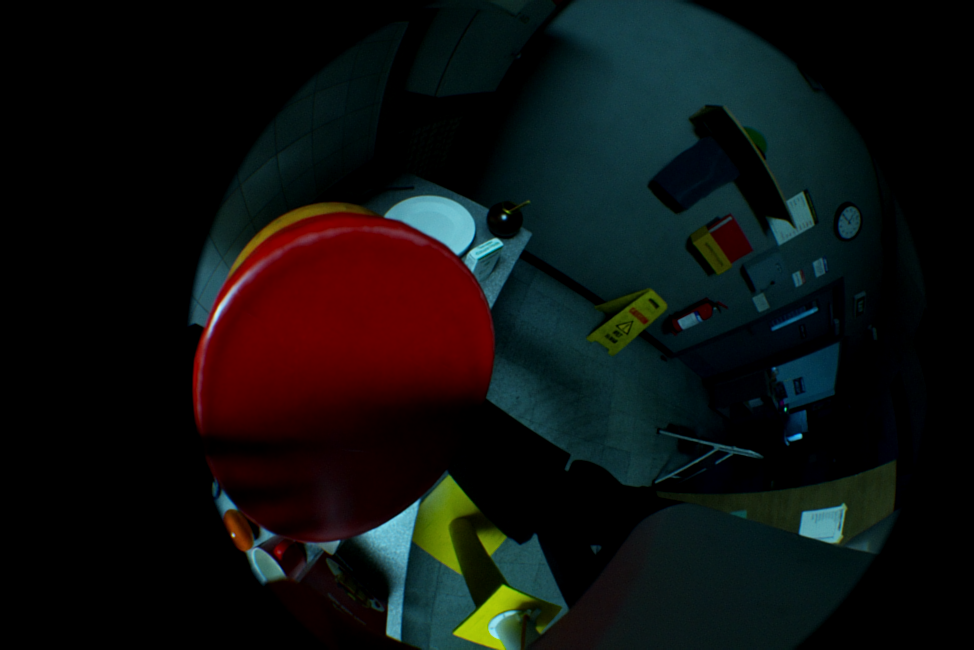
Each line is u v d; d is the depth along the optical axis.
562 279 1.833
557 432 1.438
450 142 0.611
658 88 0.493
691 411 2.408
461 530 0.789
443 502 0.935
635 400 1.917
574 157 0.961
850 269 0.662
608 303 1.833
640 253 1.439
